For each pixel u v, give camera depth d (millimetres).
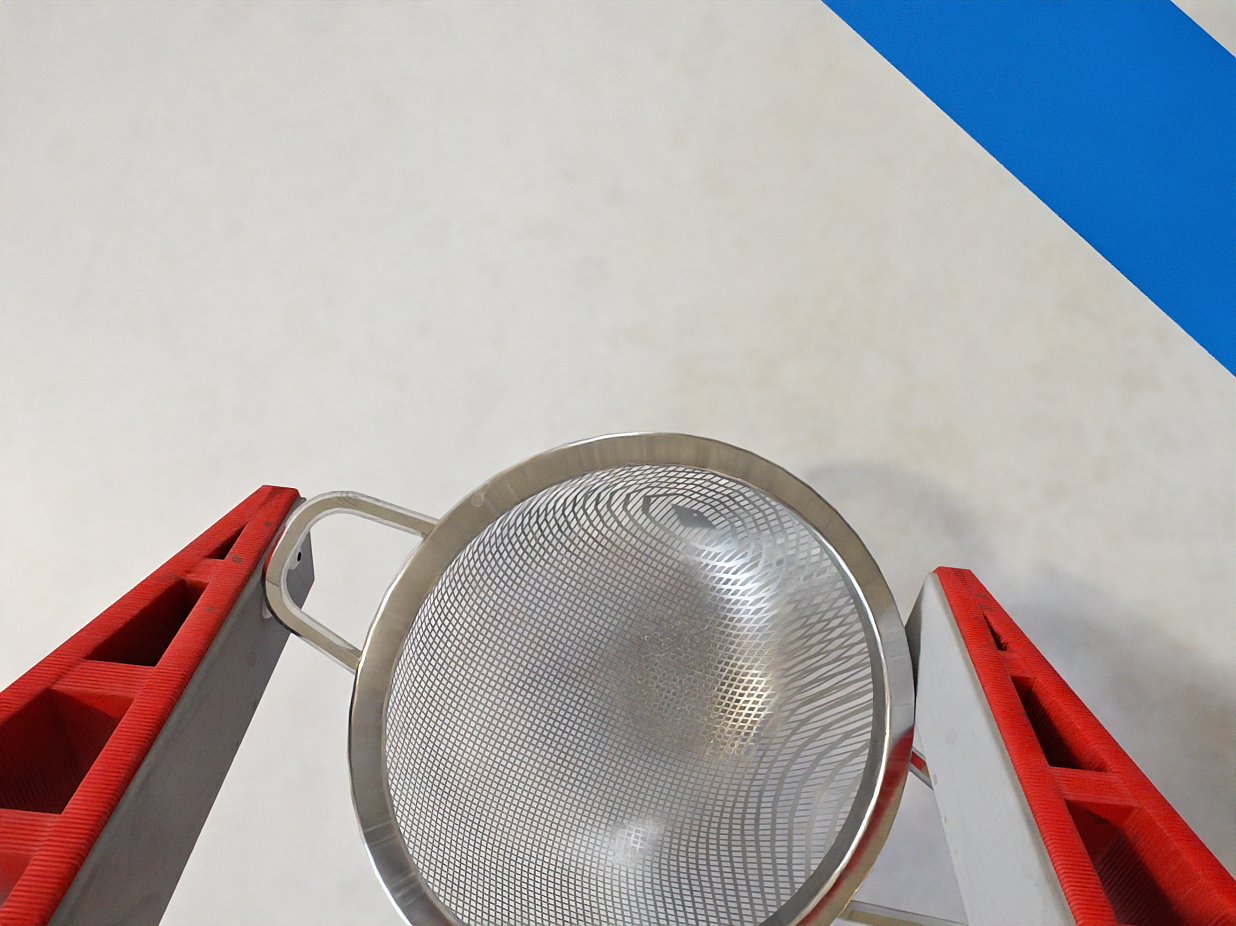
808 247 137
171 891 80
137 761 73
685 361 135
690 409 135
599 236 137
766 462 103
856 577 105
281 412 135
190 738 80
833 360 135
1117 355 135
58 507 134
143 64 140
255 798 130
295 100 140
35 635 132
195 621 86
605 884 128
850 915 105
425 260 137
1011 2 140
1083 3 140
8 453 135
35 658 132
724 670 131
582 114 139
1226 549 132
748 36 140
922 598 109
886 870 128
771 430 134
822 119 139
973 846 89
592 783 130
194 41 141
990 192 138
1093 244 137
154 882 76
